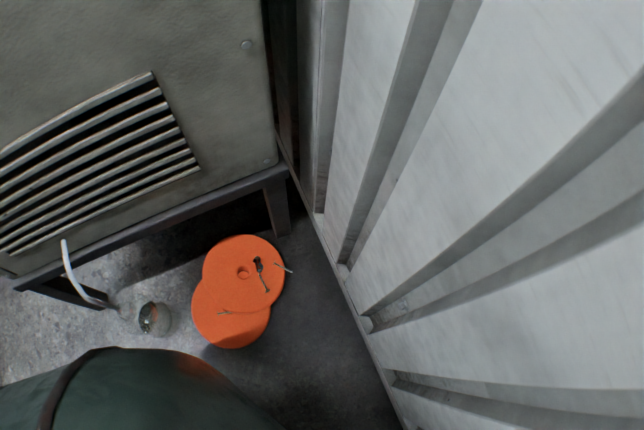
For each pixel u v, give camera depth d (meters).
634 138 0.109
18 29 0.188
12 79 0.218
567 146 0.130
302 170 0.710
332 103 0.437
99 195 0.403
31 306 0.755
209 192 0.525
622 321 0.121
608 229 0.126
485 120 0.174
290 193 0.848
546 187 0.163
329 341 0.759
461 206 0.227
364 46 0.268
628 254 0.112
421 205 0.284
